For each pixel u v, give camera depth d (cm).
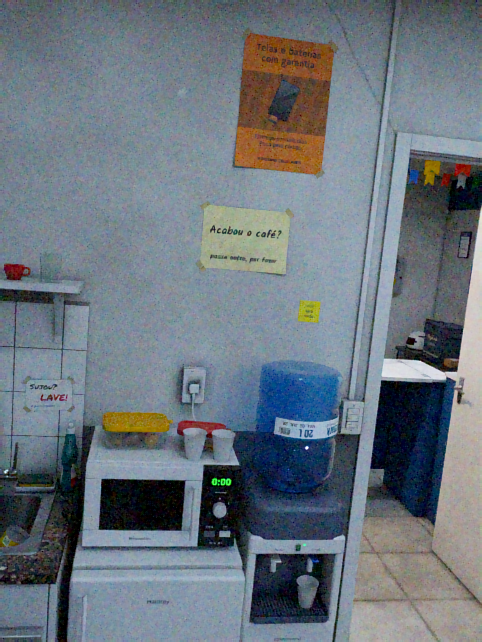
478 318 327.4
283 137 202.1
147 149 196.3
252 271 208.1
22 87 187.6
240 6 193.6
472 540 320.4
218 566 172.4
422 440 399.1
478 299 328.4
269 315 211.5
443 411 391.3
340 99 203.3
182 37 192.4
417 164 690.0
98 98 191.5
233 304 208.9
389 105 206.1
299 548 187.1
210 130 198.4
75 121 191.6
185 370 205.7
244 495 197.2
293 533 186.7
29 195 193.0
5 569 153.5
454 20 204.9
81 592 160.5
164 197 199.5
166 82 193.9
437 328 720.3
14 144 189.9
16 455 197.0
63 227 196.2
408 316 814.2
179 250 203.1
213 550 179.1
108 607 162.4
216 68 195.5
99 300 201.7
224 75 196.3
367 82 203.7
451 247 784.3
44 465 207.0
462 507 331.5
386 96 204.4
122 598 162.6
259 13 194.9
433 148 209.7
